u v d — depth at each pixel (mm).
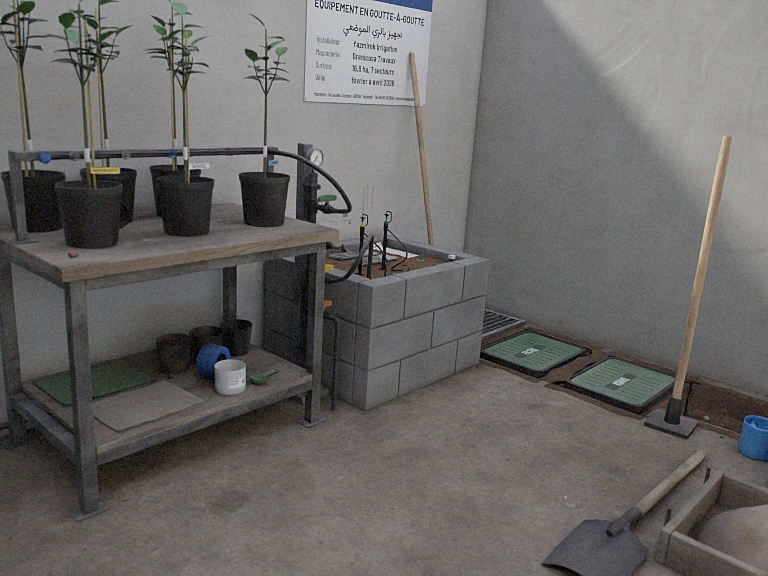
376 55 3104
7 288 2081
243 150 2280
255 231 2193
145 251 1854
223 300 2731
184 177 2068
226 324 2582
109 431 1941
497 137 3699
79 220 1813
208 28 2468
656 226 3190
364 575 1719
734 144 2908
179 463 2171
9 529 1810
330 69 2925
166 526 1861
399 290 2584
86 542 1778
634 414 2705
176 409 2079
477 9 3564
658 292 3234
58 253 1779
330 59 2912
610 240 3355
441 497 2074
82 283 1720
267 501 2001
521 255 3716
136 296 2506
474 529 1930
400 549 1826
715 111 2938
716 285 3050
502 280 3827
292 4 2710
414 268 2912
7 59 2017
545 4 3388
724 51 2876
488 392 2838
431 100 3464
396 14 3137
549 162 3512
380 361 2599
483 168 3793
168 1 2336
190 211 2033
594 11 3226
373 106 3172
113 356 2494
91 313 2393
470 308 2976
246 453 2254
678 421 2609
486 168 3779
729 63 2871
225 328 2494
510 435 2485
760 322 2951
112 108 2280
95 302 2394
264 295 2953
